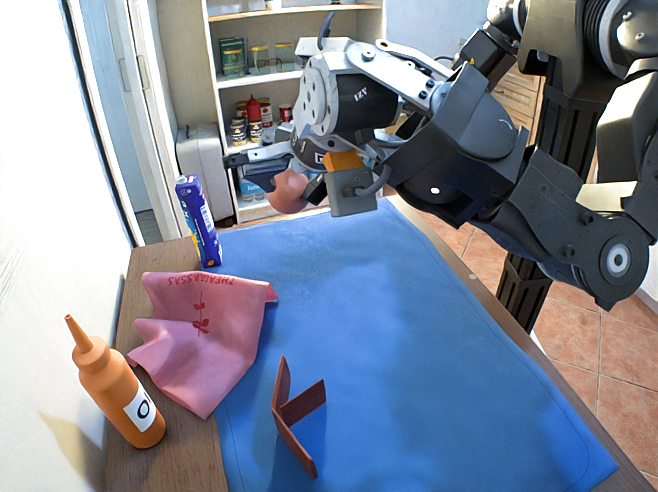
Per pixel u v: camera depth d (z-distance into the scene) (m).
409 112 0.556
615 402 1.143
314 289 0.612
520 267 0.570
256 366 0.493
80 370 0.312
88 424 0.404
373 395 0.452
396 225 0.750
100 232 0.623
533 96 1.906
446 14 2.218
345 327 0.545
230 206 2.080
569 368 1.294
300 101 0.275
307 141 0.307
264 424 0.423
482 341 0.509
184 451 0.393
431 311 0.562
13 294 0.316
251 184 2.143
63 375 0.381
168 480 0.363
